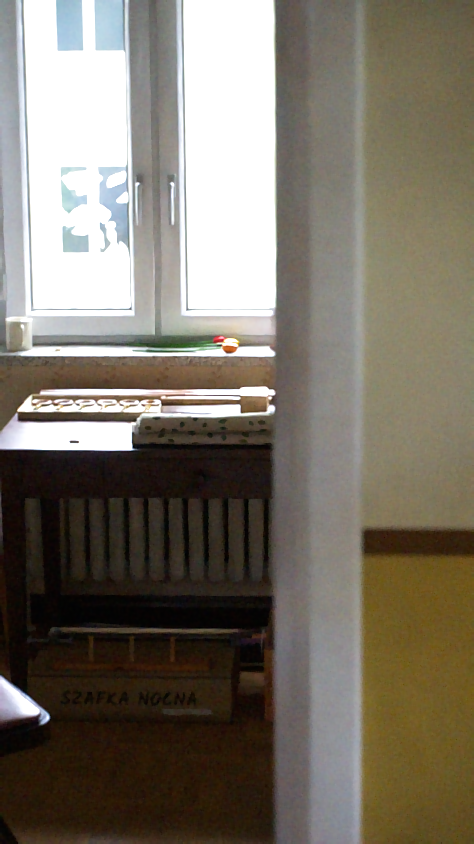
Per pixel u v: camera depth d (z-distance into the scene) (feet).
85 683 16.105
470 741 5.345
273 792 14.653
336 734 5.314
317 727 5.313
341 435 5.129
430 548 5.232
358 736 5.332
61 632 17.099
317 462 5.150
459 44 4.937
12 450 15.648
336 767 5.335
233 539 18.182
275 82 5.117
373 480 5.201
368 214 5.047
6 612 17.592
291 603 5.291
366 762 5.378
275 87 5.120
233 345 18.187
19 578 15.998
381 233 5.055
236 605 18.712
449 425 5.155
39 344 18.841
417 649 5.297
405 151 5.005
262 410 16.904
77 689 16.122
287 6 4.945
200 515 18.161
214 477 15.716
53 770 15.132
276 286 5.236
